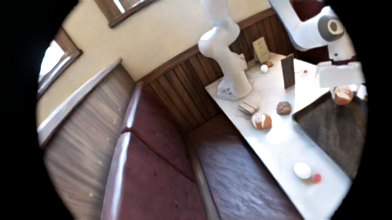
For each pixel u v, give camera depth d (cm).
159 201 35.8
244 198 64.2
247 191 66.1
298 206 32.1
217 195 71.4
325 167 35.2
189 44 89.3
